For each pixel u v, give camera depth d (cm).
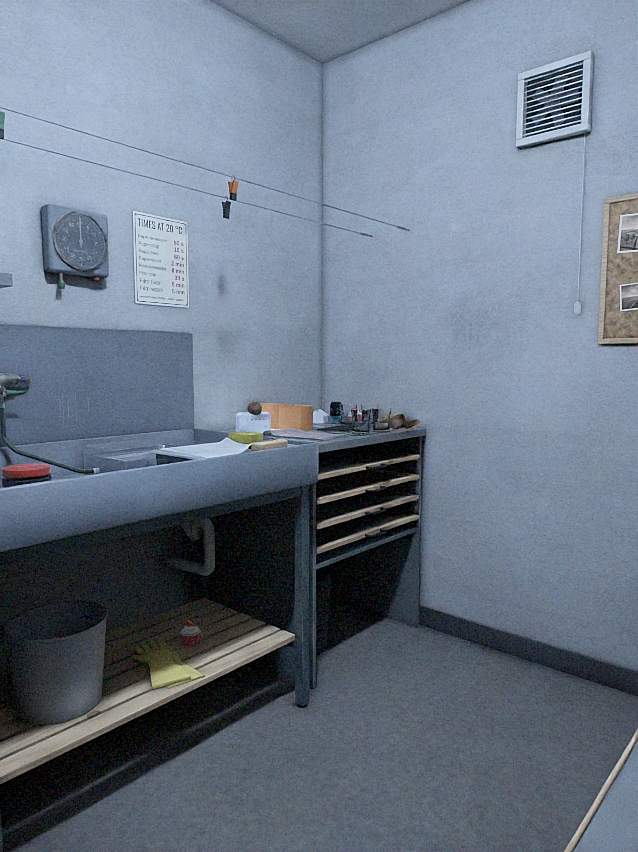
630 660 218.0
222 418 257.8
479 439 250.4
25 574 199.6
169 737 192.5
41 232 196.1
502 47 231.8
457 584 262.4
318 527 217.1
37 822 156.8
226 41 246.1
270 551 230.3
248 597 240.9
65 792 167.8
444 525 264.4
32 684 154.9
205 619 222.0
